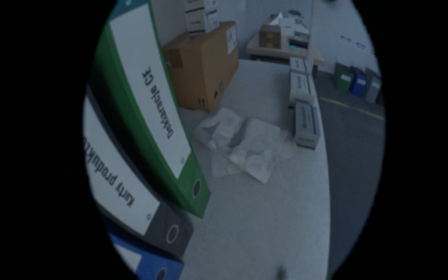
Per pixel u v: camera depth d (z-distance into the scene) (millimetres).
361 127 1480
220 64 435
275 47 968
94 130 61
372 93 1703
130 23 71
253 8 1272
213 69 393
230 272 178
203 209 242
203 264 187
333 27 1812
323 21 1850
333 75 2298
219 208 253
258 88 501
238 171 300
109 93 95
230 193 271
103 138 70
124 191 91
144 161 161
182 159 166
